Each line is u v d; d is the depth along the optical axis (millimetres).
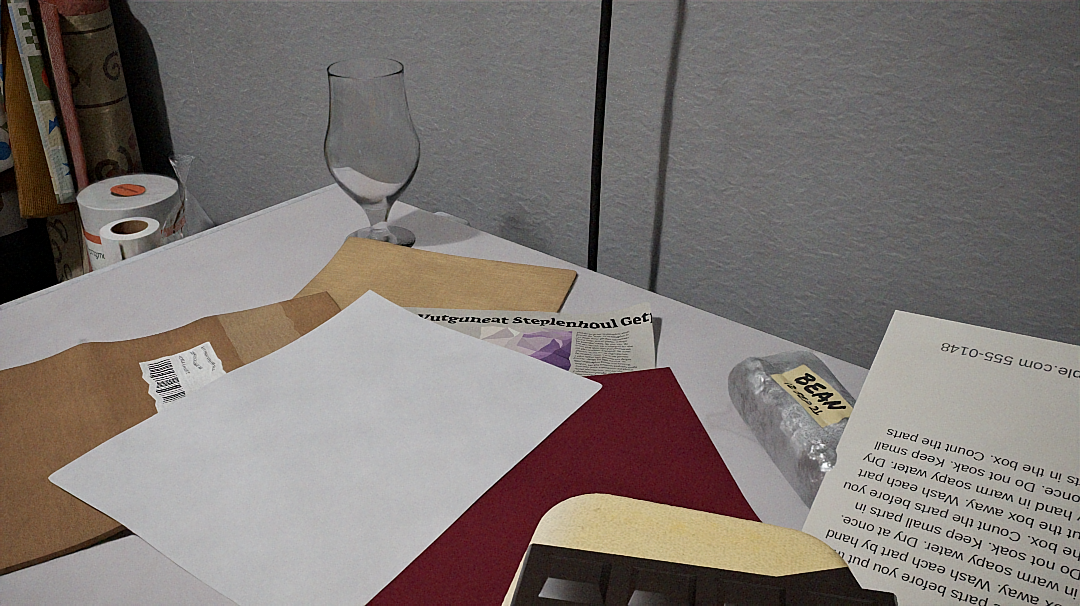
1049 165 662
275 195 1274
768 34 756
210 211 1396
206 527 554
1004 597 481
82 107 1276
